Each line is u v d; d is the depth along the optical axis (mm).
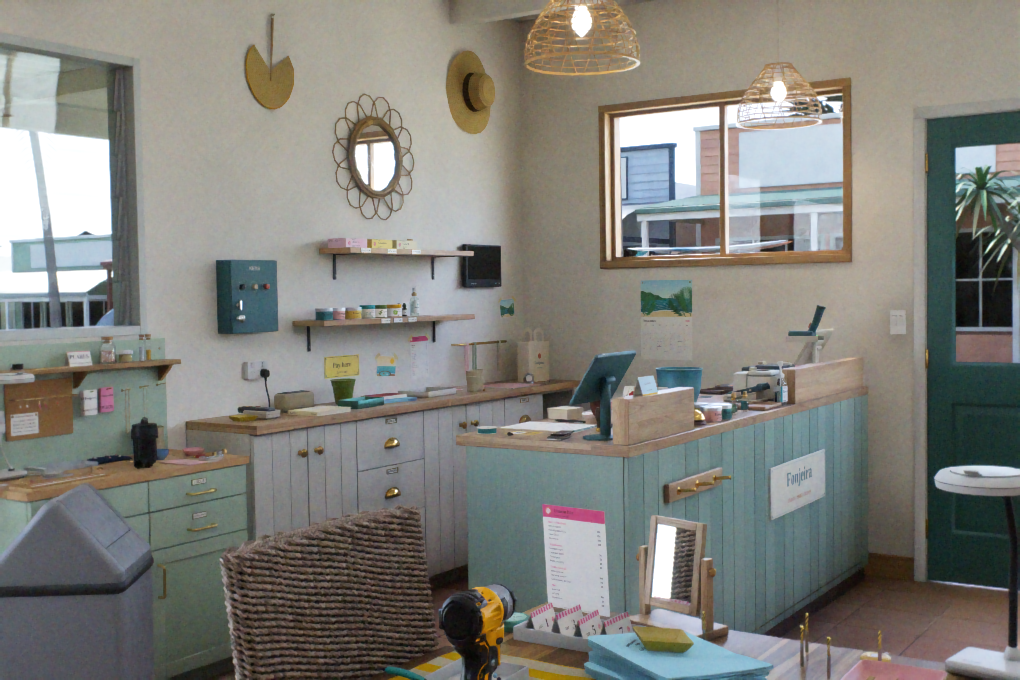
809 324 5295
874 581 5594
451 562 5572
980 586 5473
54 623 3186
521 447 3805
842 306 5742
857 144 5668
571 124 6533
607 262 6425
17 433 4067
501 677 1967
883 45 5580
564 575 2365
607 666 1928
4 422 4005
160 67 4595
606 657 1924
